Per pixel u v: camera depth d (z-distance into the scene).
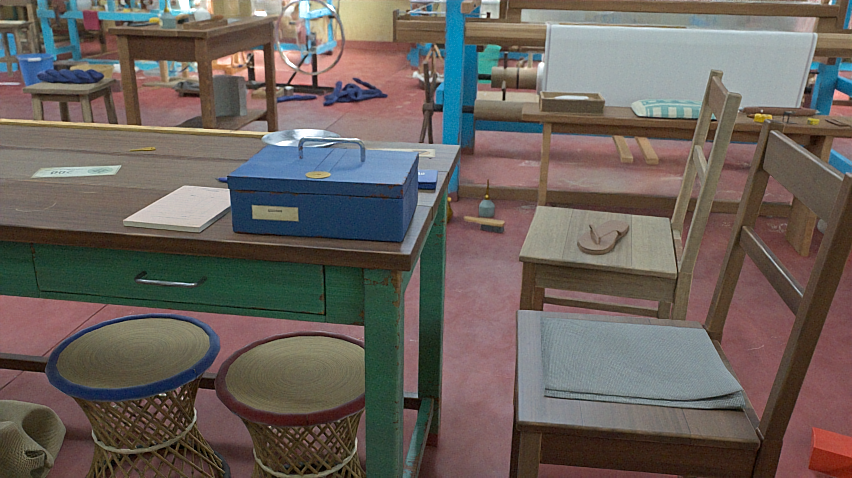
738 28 3.782
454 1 3.406
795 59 3.299
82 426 1.938
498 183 4.059
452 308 2.621
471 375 2.207
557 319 1.555
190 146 1.614
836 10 3.523
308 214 1.102
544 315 1.581
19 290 1.224
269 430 1.411
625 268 1.840
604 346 1.449
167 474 1.768
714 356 1.419
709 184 1.729
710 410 1.261
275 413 1.370
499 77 4.545
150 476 1.760
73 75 3.797
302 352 1.594
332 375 1.511
